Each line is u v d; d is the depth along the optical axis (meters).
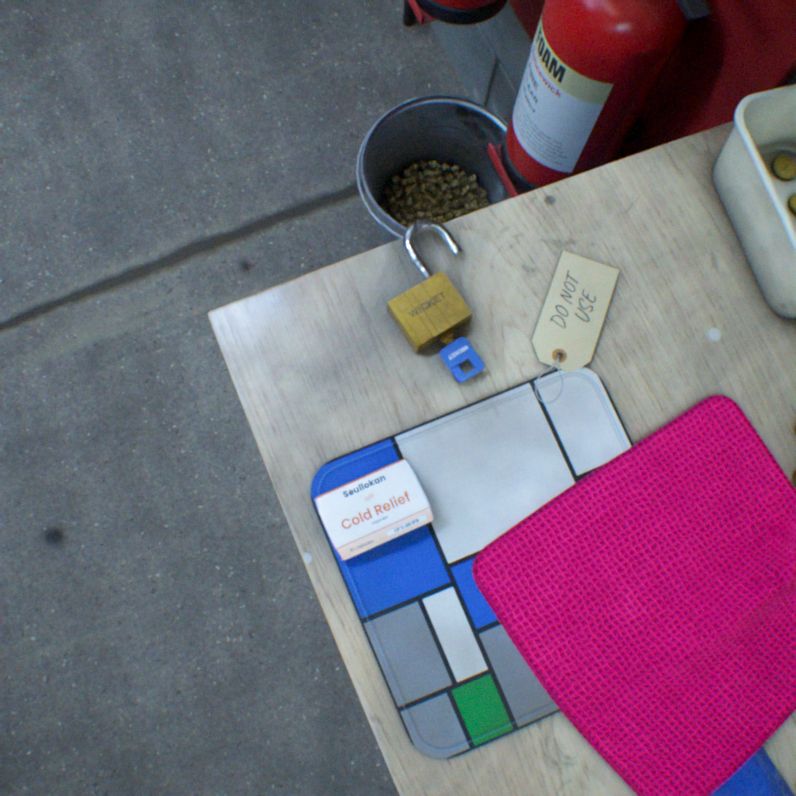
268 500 1.515
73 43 1.736
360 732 1.424
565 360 0.633
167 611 1.468
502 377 0.633
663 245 0.659
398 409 0.627
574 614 0.588
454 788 0.565
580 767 0.569
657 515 0.604
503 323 0.643
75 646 1.452
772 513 0.607
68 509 1.508
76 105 1.699
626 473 0.611
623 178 0.672
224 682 1.441
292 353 0.636
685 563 0.596
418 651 0.585
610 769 0.568
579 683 0.577
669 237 0.661
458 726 0.573
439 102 1.429
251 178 1.660
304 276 0.651
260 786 1.400
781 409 0.629
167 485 1.520
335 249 1.626
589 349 0.635
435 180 1.579
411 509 0.587
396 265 0.653
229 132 1.684
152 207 1.645
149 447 1.536
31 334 1.584
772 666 0.581
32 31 1.744
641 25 0.747
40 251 1.623
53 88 1.709
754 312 0.647
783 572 0.576
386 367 0.634
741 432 0.621
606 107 0.864
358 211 1.644
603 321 0.644
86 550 1.491
